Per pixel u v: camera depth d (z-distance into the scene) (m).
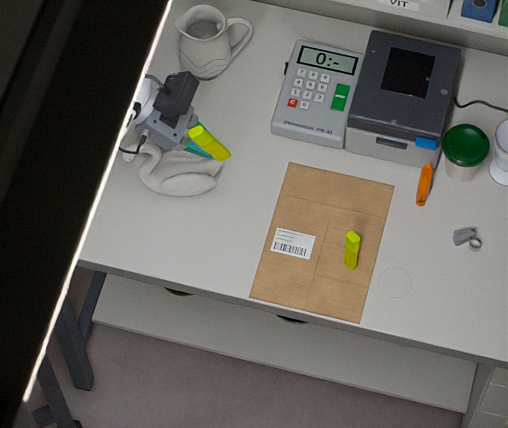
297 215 2.621
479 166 2.672
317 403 3.398
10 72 0.444
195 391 3.416
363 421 3.375
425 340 2.504
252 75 2.775
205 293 2.570
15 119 0.448
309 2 2.819
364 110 2.569
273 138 2.706
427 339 2.505
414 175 2.664
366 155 2.669
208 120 2.726
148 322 3.245
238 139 2.705
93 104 0.481
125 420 3.382
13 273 0.448
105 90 0.485
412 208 2.630
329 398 3.404
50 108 0.473
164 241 2.603
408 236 2.603
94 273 3.327
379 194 2.640
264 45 2.808
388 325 2.518
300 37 2.817
